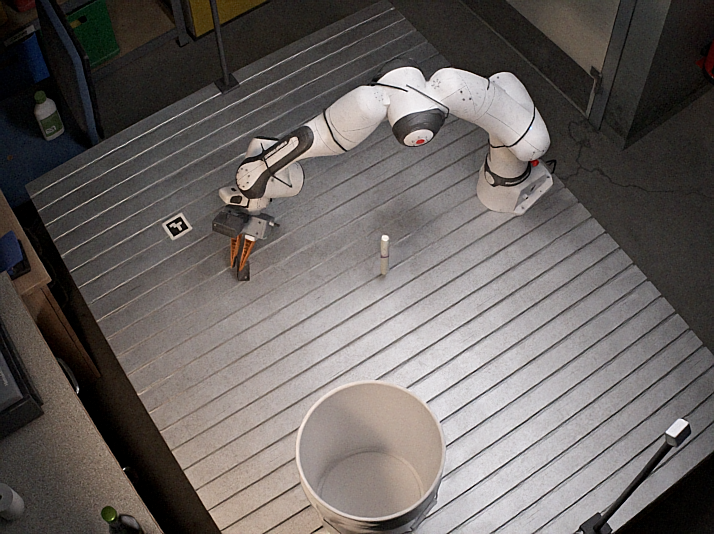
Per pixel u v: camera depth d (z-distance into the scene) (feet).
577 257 8.278
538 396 7.621
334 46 9.547
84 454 6.871
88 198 8.633
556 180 8.695
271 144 7.743
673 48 10.612
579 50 11.535
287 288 8.142
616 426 7.473
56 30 9.221
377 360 7.800
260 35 13.054
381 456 7.358
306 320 8.032
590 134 12.145
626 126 11.620
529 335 7.938
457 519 7.110
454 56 12.824
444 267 8.236
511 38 12.707
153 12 12.803
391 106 7.000
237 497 7.209
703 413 7.507
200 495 7.214
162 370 7.757
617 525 7.048
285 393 7.656
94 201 8.615
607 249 8.318
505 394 7.635
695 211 11.539
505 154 7.922
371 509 7.138
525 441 7.427
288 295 8.108
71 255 8.322
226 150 8.888
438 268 8.232
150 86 12.610
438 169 8.759
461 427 7.497
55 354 9.366
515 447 7.403
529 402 7.596
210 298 8.097
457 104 7.025
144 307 8.054
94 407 10.268
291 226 8.456
